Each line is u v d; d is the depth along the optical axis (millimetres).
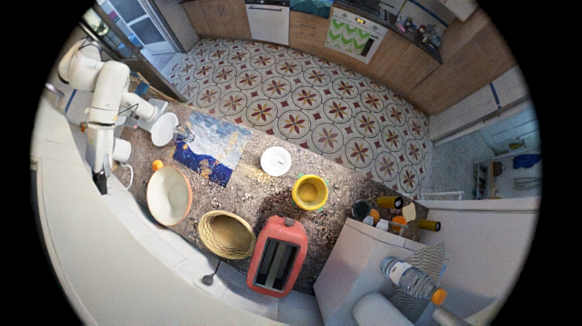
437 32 748
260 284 401
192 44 1865
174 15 1136
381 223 414
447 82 973
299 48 1779
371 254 339
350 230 518
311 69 1760
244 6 1174
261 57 1793
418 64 1075
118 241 59
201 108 1669
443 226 486
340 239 560
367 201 593
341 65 1785
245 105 1670
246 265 581
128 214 461
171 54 1873
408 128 1657
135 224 443
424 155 1605
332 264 511
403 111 1695
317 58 1797
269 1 1054
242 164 645
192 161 645
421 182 1550
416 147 1619
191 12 1258
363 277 328
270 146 657
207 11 1264
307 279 573
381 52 1236
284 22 1336
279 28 1451
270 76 1736
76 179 59
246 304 385
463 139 1673
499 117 482
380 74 1551
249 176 638
